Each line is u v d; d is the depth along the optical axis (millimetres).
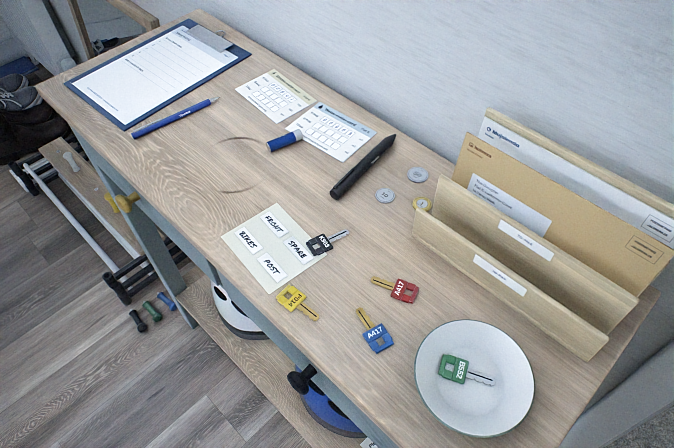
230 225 587
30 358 1330
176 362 1317
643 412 674
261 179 631
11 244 1561
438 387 458
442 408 439
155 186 626
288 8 738
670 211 436
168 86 744
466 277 538
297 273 544
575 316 454
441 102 625
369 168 640
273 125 693
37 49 1779
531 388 441
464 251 514
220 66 773
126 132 689
